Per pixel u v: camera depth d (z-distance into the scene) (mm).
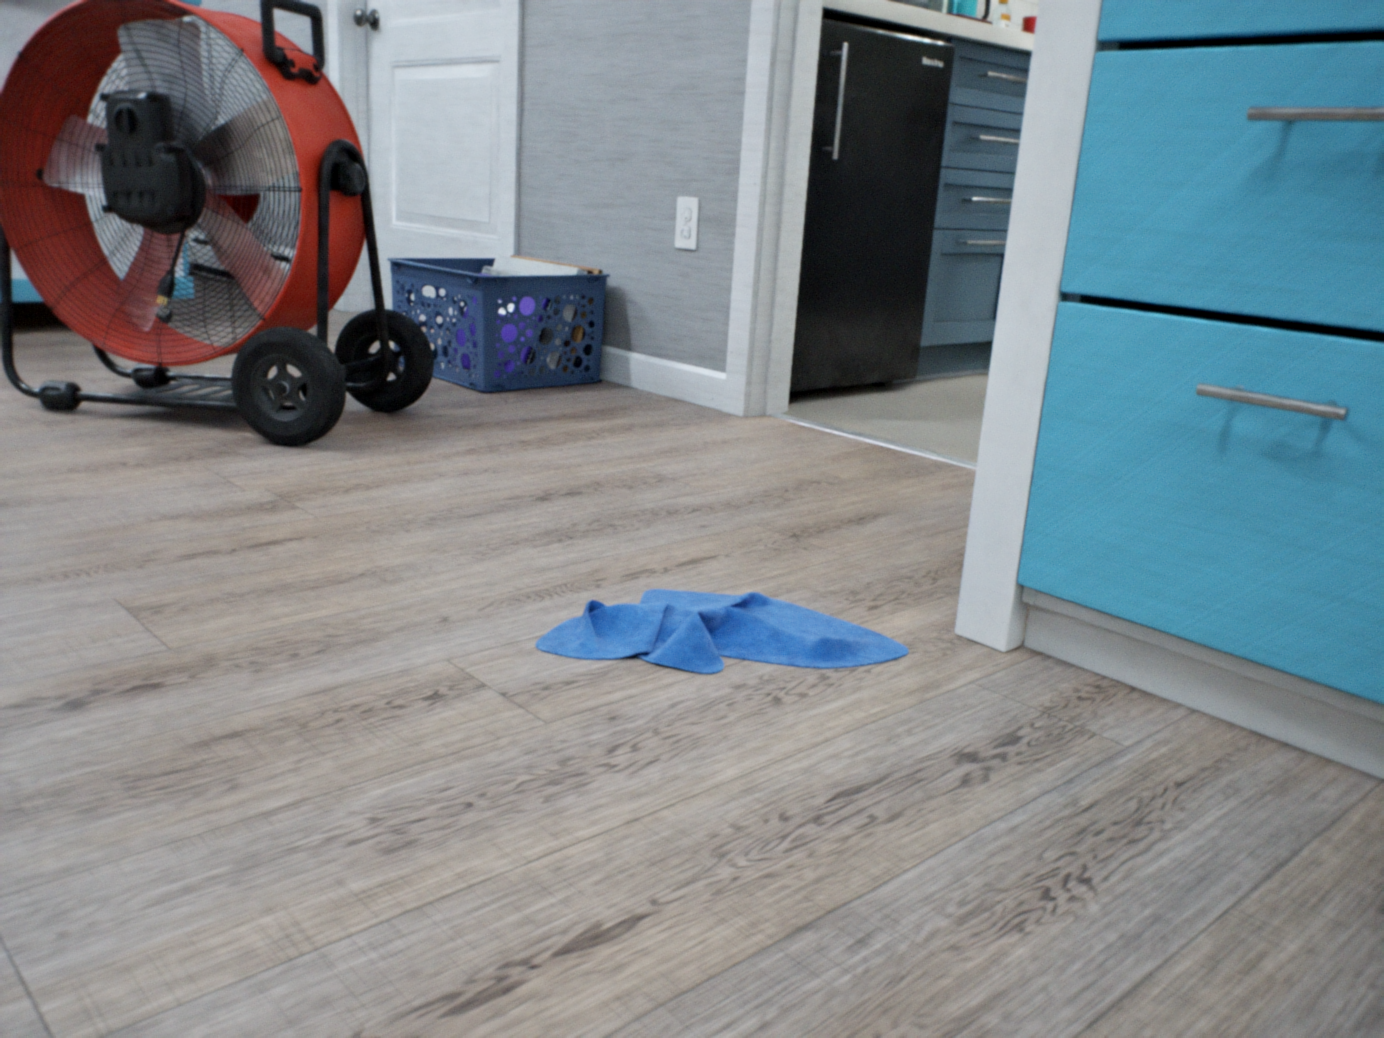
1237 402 1108
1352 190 1010
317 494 1803
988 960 804
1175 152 1117
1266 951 832
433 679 1186
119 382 2548
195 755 1009
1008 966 799
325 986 739
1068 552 1264
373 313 2349
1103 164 1171
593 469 2057
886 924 836
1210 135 1091
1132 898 886
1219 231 1097
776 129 2436
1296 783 1080
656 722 1123
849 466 2195
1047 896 882
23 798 928
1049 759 1097
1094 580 1246
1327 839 987
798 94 2439
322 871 857
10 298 2249
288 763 1006
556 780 1005
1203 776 1083
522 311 2831
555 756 1046
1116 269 1177
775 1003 749
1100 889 895
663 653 1256
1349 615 1062
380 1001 729
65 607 1310
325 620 1319
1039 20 1200
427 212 3619
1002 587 1333
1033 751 1111
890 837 949
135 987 728
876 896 868
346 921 803
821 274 2718
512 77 3036
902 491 2037
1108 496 1220
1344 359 1034
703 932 815
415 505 1778
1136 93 1136
